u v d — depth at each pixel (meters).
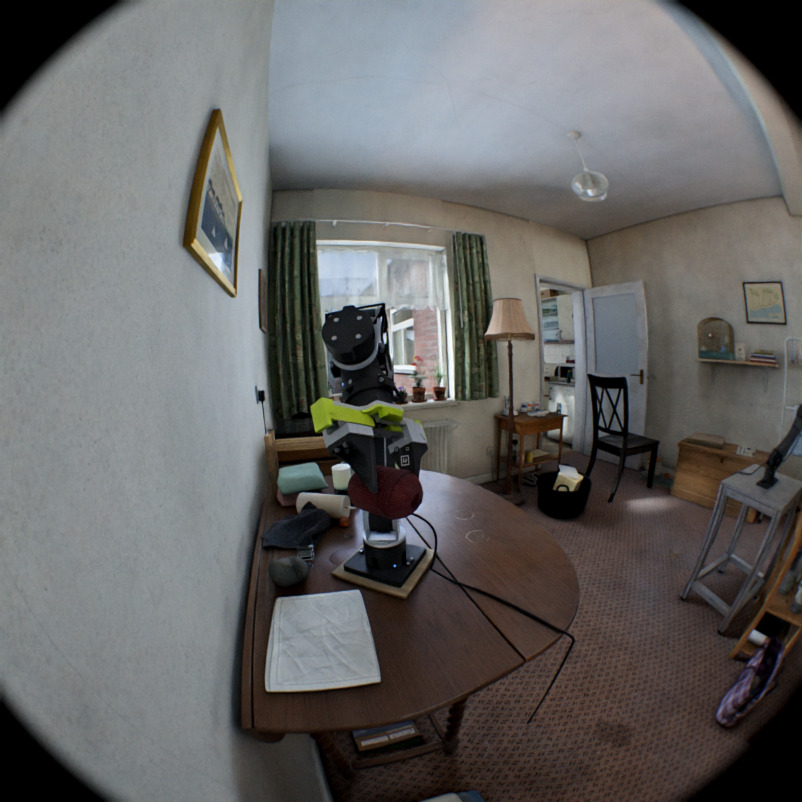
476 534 0.759
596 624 0.980
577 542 1.678
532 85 0.861
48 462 0.119
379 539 0.605
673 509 1.725
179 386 0.427
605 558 1.443
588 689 0.650
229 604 0.459
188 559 0.349
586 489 1.916
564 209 2.323
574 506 1.939
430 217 2.379
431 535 0.774
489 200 2.349
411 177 1.995
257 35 0.366
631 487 2.272
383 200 2.235
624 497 2.125
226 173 0.561
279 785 0.202
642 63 0.380
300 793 0.234
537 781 0.321
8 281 0.066
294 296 1.979
